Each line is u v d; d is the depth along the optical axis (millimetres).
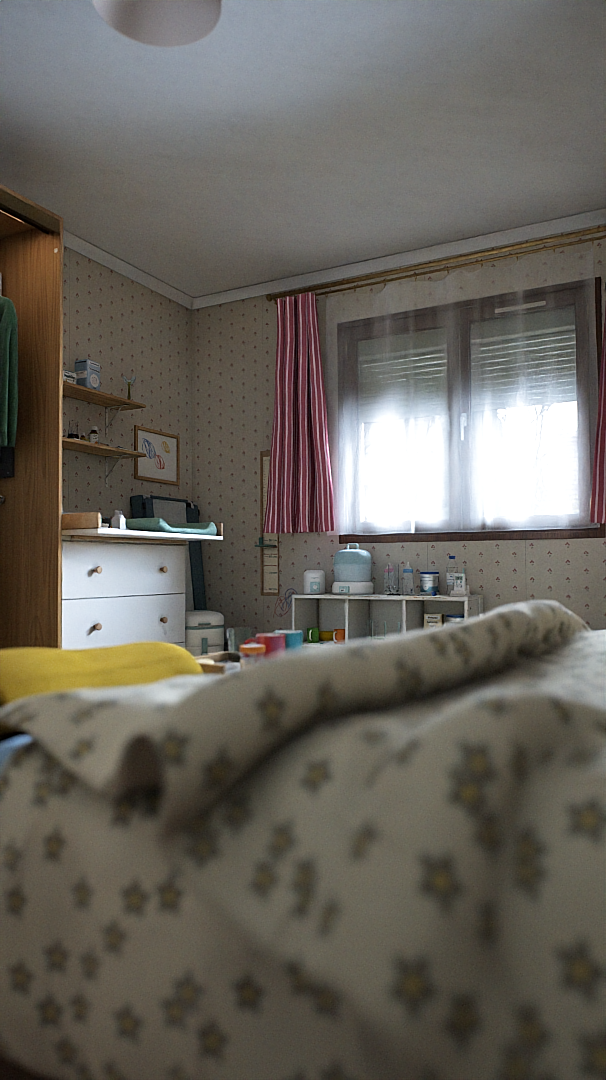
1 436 2957
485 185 3455
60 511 3067
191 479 4891
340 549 4367
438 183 3434
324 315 4461
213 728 639
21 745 875
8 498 3201
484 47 2540
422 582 3968
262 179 3390
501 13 2385
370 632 4242
